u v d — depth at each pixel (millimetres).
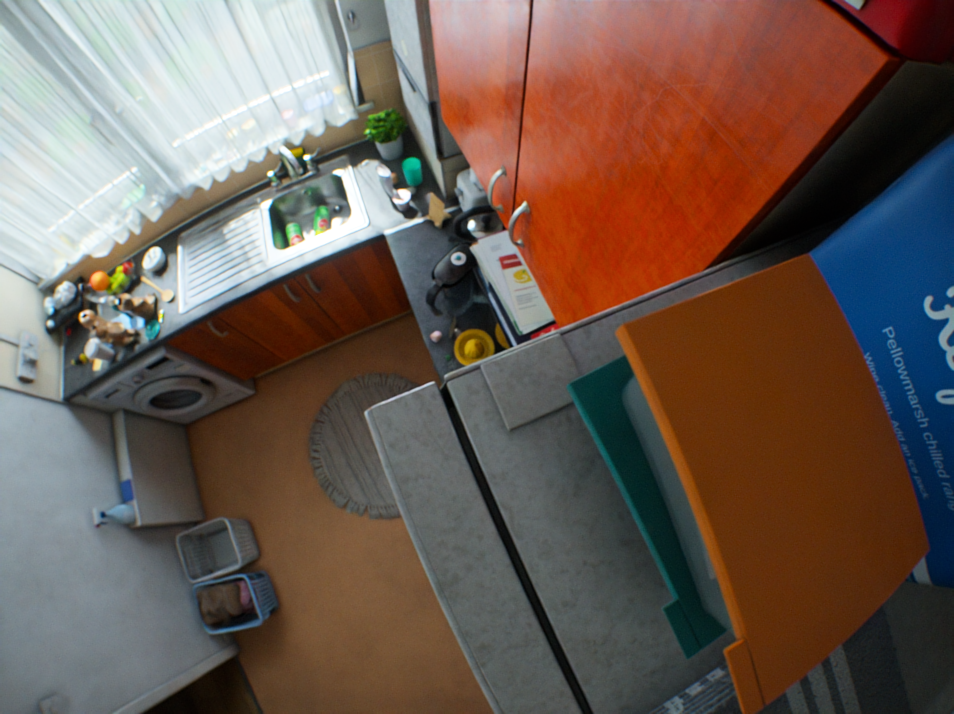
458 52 662
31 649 631
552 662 202
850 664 137
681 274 369
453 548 225
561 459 241
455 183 1399
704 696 174
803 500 114
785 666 95
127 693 884
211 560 1835
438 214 1370
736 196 256
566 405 249
